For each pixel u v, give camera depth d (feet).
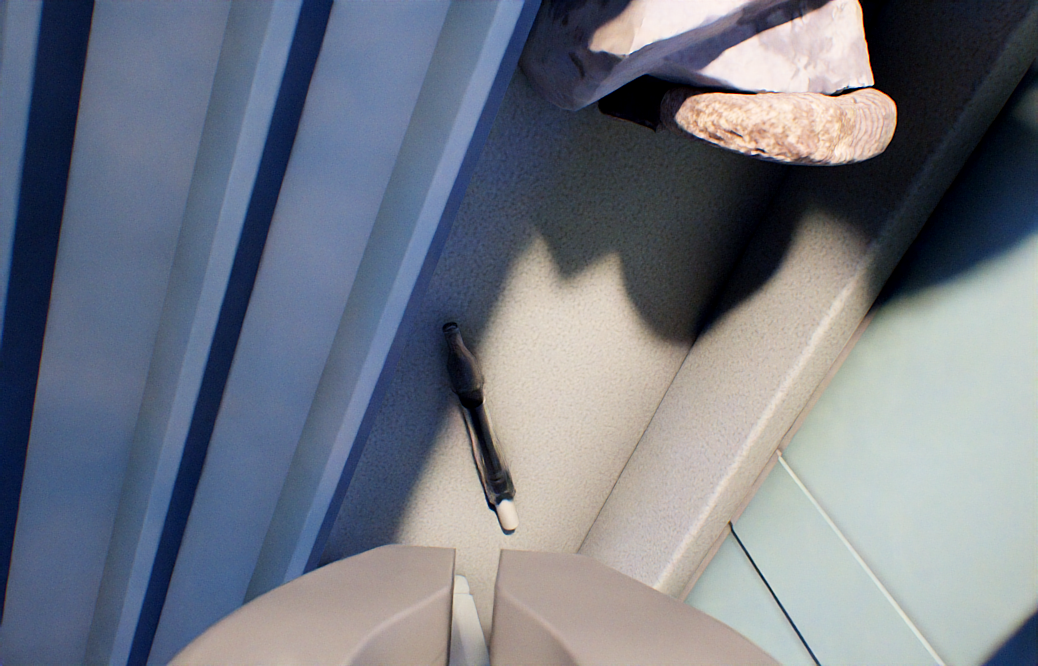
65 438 0.545
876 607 0.877
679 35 0.597
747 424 1.018
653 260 1.048
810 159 0.667
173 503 0.573
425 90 0.479
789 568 0.998
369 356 0.544
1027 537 0.743
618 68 0.623
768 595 1.023
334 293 0.542
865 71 0.702
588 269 1.025
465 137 0.475
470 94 0.462
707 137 0.689
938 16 0.852
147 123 0.447
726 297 1.096
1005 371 0.787
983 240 0.831
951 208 0.871
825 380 0.997
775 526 1.031
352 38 0.453
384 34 0.457
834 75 0.685
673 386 1.173
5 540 0.569
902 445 0.880
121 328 0.511
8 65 0.387
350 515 1.148
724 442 1.052
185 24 0.425
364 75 0.467
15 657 0.644
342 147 0.487
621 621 0.297
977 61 0.800
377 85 0.472
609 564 1.251
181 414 0.527
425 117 0.482
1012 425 0.773
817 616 0.947
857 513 0.919
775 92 0.669
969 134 0.828
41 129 0.415
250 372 0.558
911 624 0.836
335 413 0.573
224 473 0.601
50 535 0.587
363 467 1.104
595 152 0.933
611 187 0.966
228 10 0.427
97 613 0.637
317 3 0.424
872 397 0.926
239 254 0.480
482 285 0.992
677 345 1.148
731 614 1.076
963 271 0.846
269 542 0.647
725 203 1.030
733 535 1.099
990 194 0.832
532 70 0.752
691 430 1.119
